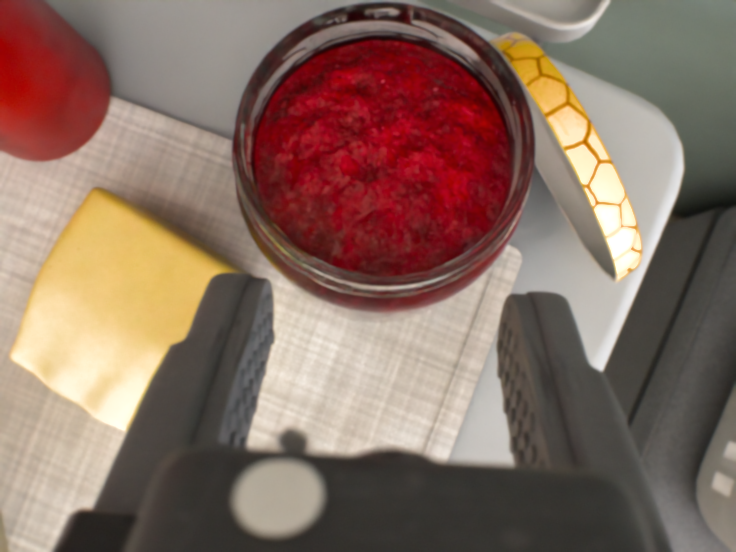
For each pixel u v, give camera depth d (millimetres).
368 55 177
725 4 497
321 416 230
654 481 710
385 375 231
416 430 229
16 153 226
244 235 236
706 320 726
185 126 240
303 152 170
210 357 91
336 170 166
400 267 169
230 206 237
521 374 95
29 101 196
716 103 642
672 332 764
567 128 154
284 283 234
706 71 597
